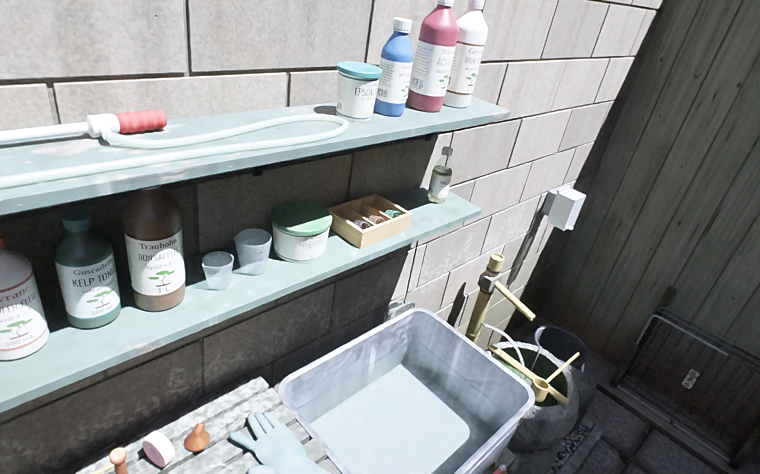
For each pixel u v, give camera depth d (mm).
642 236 2452
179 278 808
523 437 1769
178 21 744
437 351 1615
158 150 689
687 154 2215
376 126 939
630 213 2464
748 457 2271
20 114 658
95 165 620
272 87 920
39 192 547
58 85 674
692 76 2123
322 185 1137
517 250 2262
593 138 2279
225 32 805
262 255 999
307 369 1313
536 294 2815
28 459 919
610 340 2722
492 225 1932
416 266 1640
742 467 2215
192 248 959
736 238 2161
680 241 2329
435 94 1062
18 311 652
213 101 848
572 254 2754
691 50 2101
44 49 642
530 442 1784
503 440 1352
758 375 2236
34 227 736
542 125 1824
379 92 992
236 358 1209
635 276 2529
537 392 1764
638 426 2372
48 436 927
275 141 789
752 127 2017
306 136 831
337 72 1012
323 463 1049
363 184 1243
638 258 2494
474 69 1116
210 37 791
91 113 720
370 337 1473
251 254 996
